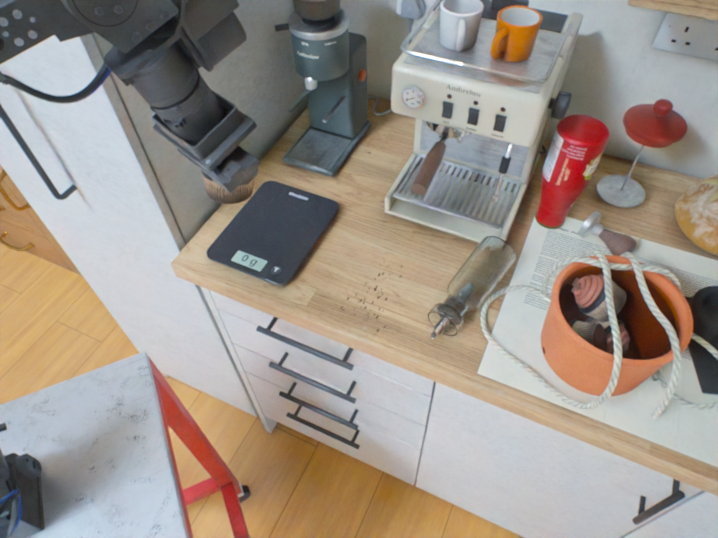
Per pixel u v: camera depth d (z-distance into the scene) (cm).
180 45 48.8
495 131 77.0
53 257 180.9
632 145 105.9
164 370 166.3
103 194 93.4
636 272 71.2
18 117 86.1
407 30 108.7
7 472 63.7
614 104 101.3
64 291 203.5
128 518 73.0
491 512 130.0
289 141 114.1
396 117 118.6
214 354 132.7
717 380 76.7
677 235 95.2
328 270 91.9
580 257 73.6
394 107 81.8
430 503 153.1
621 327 75.8
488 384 77.9
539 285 88.8
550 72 70.4
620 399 76.0
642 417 74.3
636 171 106.0
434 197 94.6
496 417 91.2
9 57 38.8
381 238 96.2
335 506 153.1
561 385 77.5
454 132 82.1
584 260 73.4
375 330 84.1
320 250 94.7
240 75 96.3
